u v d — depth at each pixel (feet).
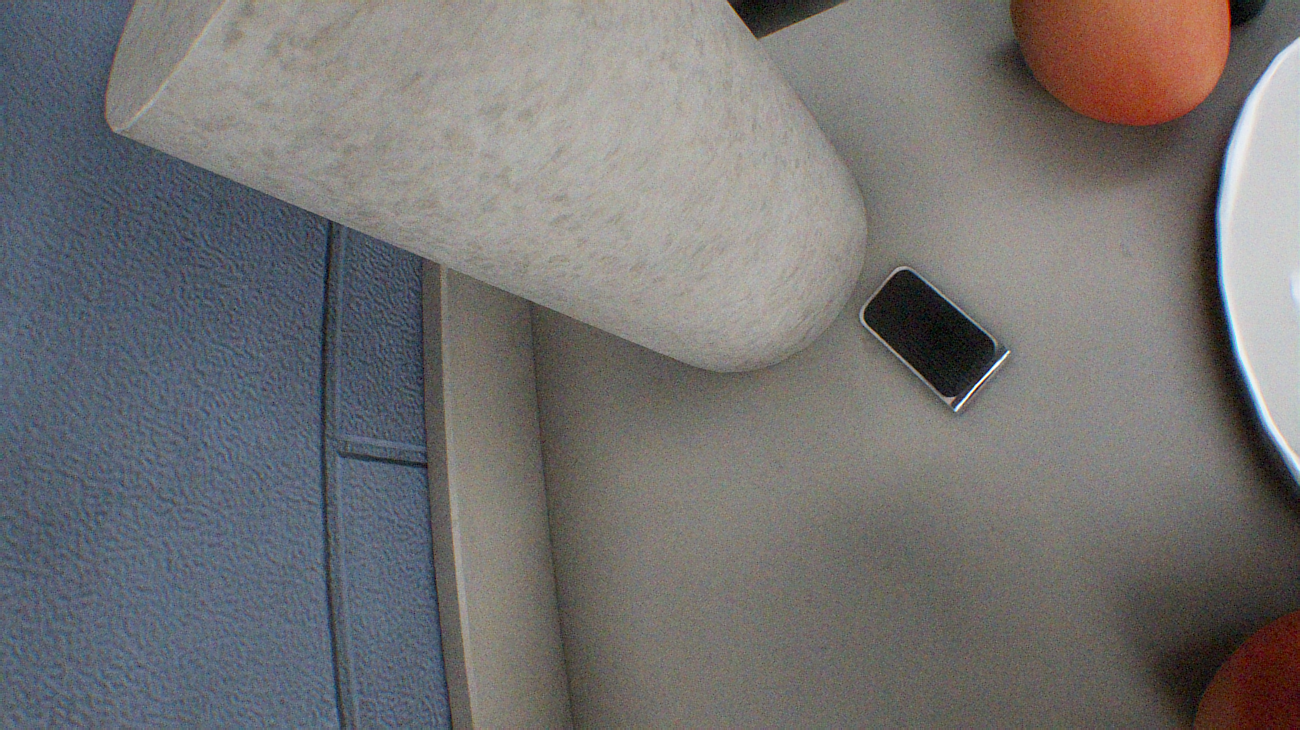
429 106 0.378
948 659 0.738
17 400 0.486
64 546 0.496
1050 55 0.636
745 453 0.918
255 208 0.790
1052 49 0.628
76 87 0.582
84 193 0.583
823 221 0.756
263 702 0.630
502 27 0.370
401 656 0.811
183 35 0.295
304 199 0.434
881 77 0.924
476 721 0.810
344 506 0.808
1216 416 0.641
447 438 0.920
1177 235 0.695
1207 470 0.636
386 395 0.916
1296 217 0.596
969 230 0.826
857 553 0.819
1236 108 0.672
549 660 0.956
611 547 0.990
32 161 0.530
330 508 0.789
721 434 0.941
